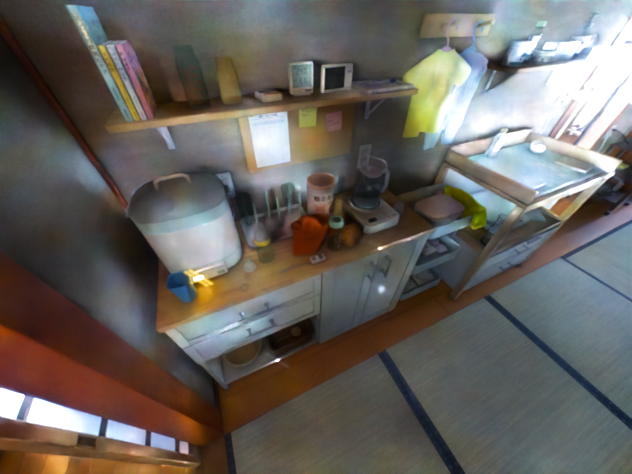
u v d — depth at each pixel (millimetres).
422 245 1140
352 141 1114
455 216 1190
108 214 741
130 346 616
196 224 693
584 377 1348
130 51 573
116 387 538
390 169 1343
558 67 1119
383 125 1130
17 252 406
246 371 1284
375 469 1071
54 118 621
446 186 1418
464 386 1311
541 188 1204
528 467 1079
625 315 1628
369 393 1285
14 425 413
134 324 695
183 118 624
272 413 1220
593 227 2303
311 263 907
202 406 987
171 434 859
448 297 1725
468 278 1530
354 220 1074
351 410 1230
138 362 630
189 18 641
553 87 1494
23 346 369
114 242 725
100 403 551
